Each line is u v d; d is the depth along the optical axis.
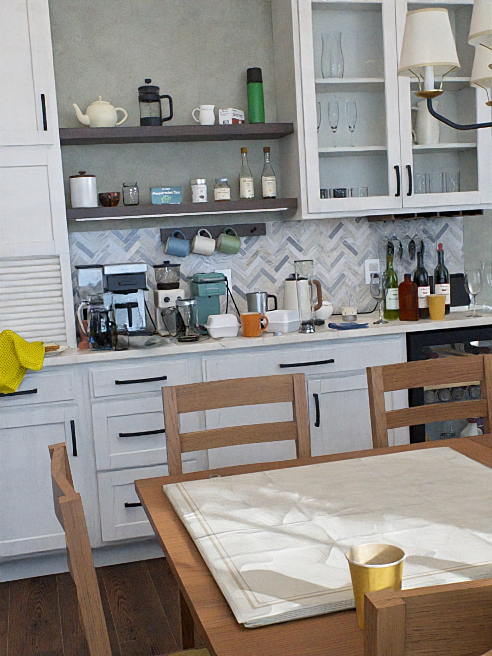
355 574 1.234
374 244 4.273
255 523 1.701
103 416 3.373
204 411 3.496
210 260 4.060
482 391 2.547
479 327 3.847
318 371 3.594
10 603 3.218
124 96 3.886
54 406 3.339
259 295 3.819
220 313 3.847
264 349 3.544
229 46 3.990
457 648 0.944
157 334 3.848
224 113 3.830
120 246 3.941
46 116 3.405
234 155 4.048
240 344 3.471
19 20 3.351
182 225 4.015
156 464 3.471
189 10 3.925
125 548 3.549
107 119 3.689
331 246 4.214
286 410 3.583
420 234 4.334
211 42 3.966
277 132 3.836
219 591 1.414
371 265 4.244
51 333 3.517
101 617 1.374
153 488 2.016
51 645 2.863
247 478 2.019
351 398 3.656
